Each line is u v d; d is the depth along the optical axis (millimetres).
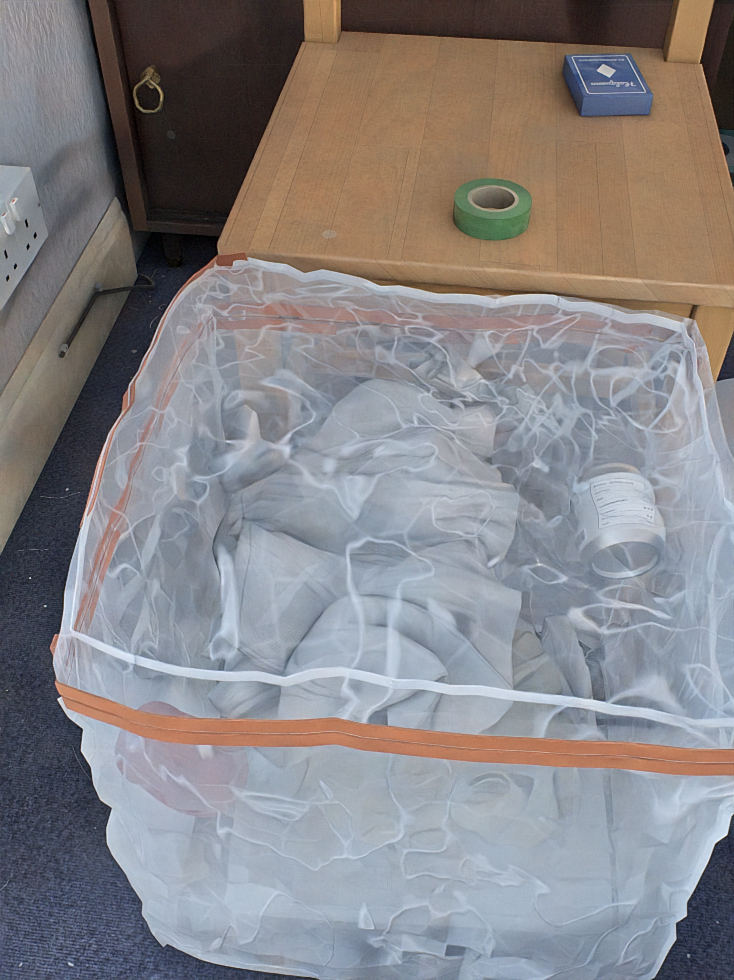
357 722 518
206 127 1349
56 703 1003
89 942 843
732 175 1396
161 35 1263
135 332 1418
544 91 952
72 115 1247
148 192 1443
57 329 1244
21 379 1159
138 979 823
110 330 1420
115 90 1294
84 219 1317
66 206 1255
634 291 746
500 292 786
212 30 1250
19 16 1083
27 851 898
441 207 808
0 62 1051
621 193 823
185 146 1374
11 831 911
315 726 522
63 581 1110
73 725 986
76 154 1271
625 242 773
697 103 935
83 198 1307
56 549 1141
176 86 1311
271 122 908
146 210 1441
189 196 1432
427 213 802
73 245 1289
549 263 753
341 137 889
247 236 778
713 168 852
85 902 867
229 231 783
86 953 837
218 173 1398
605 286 747
